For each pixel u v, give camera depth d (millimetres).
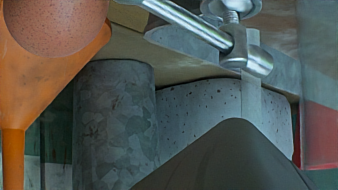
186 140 598
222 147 77
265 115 632
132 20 416
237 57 234
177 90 618
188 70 572
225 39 233
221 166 70
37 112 402
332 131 710
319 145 710
